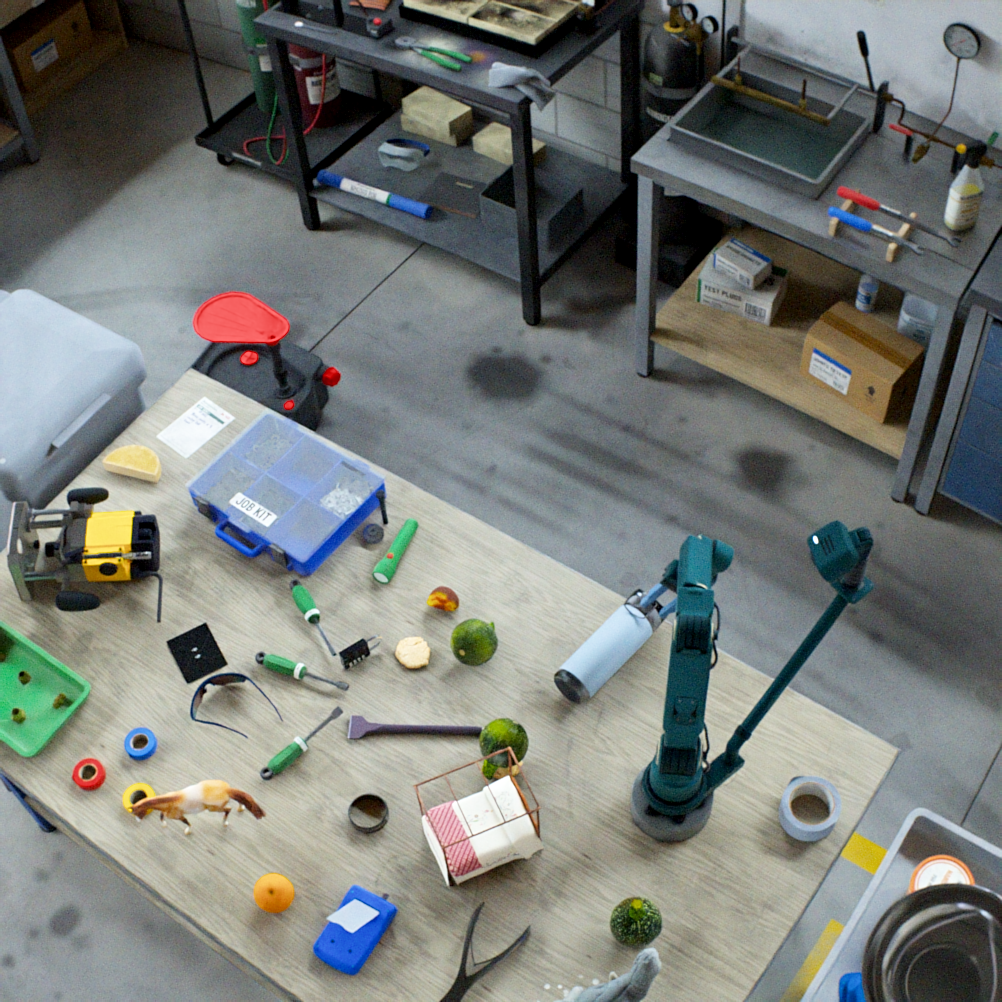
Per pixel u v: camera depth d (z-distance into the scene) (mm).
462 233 4226
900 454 3553
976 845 2225
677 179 3289
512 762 2405
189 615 2723
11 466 2914
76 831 2471
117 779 2524
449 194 4337
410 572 2728
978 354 3086
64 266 4616
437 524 2789
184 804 2354
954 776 3187
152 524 2751
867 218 3141
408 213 4310
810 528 3660
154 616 2730
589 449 3892
